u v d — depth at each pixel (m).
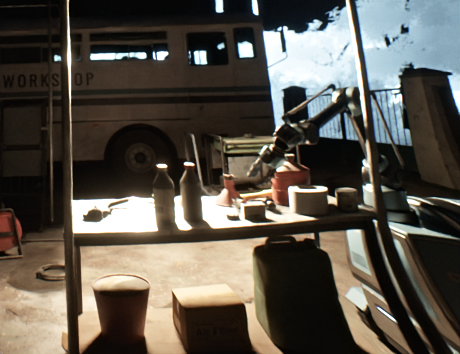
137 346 1.525
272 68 21.863
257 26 5.978
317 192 1.531
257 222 1.492
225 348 1.493
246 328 1.512
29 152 4.058
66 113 1.516
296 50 19.152
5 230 3.027
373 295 1.829
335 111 1.689
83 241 1.497
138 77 5.840
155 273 2.613
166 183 1.559
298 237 3.128
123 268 2.728
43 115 4.105
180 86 5.803
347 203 1.529
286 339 1.524
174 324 1.667
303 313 1.538
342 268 2.493
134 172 5.600
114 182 5.933
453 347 1.612
